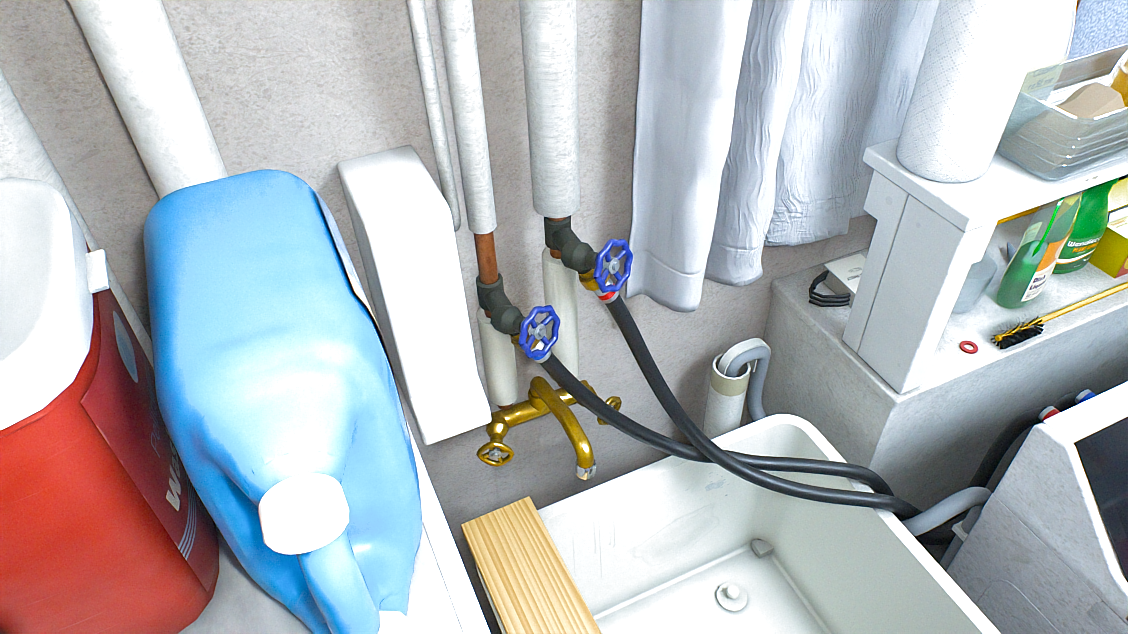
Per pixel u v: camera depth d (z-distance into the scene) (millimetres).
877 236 1008
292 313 434
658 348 1239
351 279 490
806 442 1197
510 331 866
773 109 856
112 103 684
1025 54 807
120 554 478
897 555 1067
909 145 918
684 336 1249
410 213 736
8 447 394
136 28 565
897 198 954
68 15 630
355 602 421
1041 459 915
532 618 967
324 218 544
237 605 571
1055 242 1095
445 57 712
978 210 870
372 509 504
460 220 854
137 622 521
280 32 706
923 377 1061
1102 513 881
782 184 1032
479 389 887
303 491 361
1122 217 1231
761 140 887
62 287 423
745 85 856
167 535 507
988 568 1055
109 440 441
